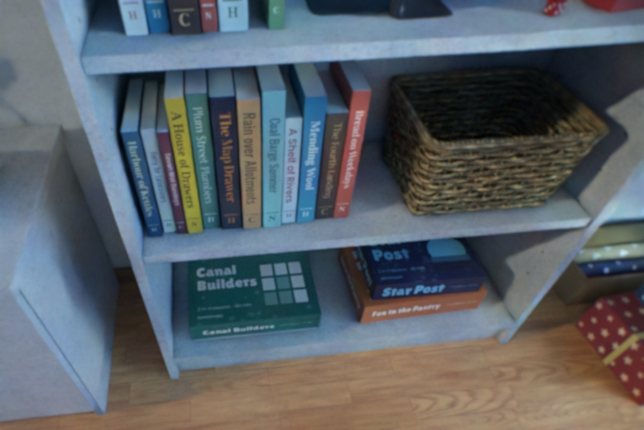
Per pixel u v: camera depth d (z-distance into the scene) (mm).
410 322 989
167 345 892
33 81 768
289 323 942
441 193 719
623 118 683
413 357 1035
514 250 968
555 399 968
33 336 673
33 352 705
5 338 668
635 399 964
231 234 731
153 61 475
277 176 662
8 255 605
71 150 877
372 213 763
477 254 1114
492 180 703
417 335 979
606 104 710
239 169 686
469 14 534
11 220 650
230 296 961
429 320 993
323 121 606
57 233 772
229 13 490
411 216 758
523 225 749
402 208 771
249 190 677
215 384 992
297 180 682
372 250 975
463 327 981
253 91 578
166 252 705
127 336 1072
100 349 956
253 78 600
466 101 859
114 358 1034
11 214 658
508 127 856
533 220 752
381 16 532
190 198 677
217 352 942
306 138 623
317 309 939
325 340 960
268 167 648
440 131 852
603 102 715
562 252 830
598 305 1015
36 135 791
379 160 860
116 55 467
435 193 718
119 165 604
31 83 770
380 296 943
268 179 664
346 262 1034
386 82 810
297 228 740
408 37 493
